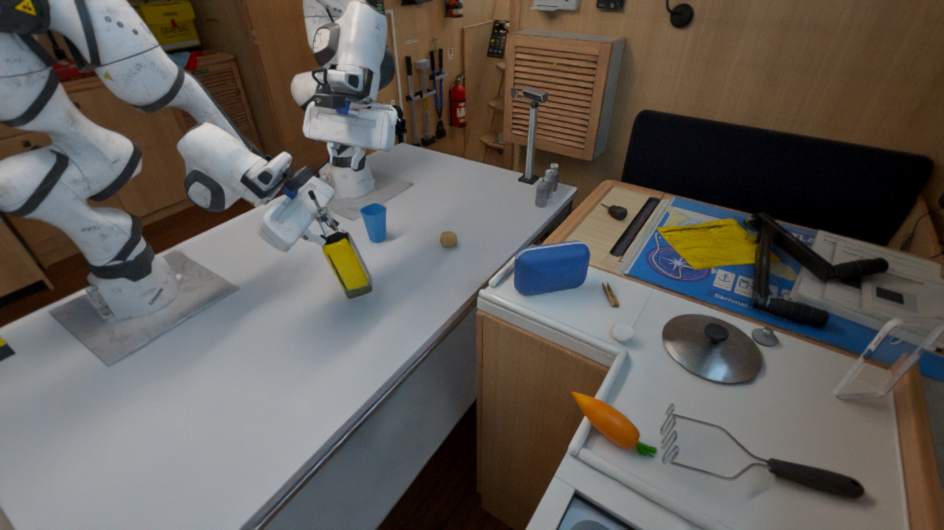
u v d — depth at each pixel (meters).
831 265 0.900
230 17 2.808
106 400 0.836
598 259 1.058
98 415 0.810
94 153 0.847
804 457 0.623
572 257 0.867
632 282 0.946
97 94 2.434
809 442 0.642
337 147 0.921
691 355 0.756
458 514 1.420
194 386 0.861
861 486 0.571
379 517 1.194
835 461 0.618
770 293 0.923
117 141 0.889
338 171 1.431
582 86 1.617
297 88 1.280
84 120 0.830
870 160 1.324
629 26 1.564
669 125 1.593
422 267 1.172
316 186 0.945
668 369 0.753
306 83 1.274
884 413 0.680
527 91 1.414
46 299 2.298
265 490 0.697
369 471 1.298
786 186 1.464
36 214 0.810
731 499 0.577
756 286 0.898
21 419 0.804
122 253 0.937
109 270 0.940
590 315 0.863
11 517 0.666
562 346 0.839
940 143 1.268
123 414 0.811
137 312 1.005
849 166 1.356
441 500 1.456
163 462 0.735
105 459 0.740
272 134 3.219
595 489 0.589
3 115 0.739
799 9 1.293
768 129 1.468
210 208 0.886
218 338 0.966
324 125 0.900
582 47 1.548
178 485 0.704
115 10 0.690
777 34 1.349
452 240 1.222
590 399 0.639
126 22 0.702
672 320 0.833
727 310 0.893
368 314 1.025
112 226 0.909
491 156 3.544
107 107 2.490
